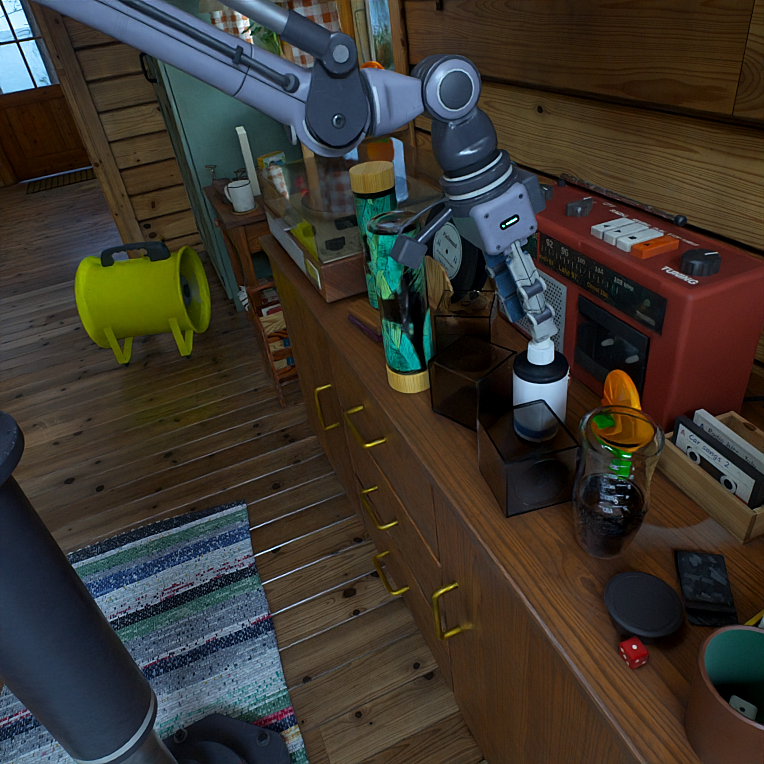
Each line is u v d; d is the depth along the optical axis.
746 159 0.674
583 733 0.524
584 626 0.499
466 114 0.480
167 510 1.715
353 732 1.150
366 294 1.057
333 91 0.422
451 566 0.757
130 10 0.385
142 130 2.996
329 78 0.417
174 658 1.323
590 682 0.461
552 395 0.635
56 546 0.637
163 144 3.063
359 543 1.525
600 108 0.856
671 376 0.597
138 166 3.084
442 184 0.523
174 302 2.258
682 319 0.559
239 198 1.942
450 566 0.762
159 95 2.658
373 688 1.214
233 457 1.871
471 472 0.663
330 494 1.681
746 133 0.666
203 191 2.390
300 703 1.209
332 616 1.363
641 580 0.502
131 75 2.870
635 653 0.459
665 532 0.564
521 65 0.991
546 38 0.915
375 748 1.121
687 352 0.579
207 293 2.558
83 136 2.913
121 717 0.730
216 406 2.112
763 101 0.635
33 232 4.149
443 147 0.493
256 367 2.292
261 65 0.413
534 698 0.618
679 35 0.702
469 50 1.119
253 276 2.063
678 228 0.664
